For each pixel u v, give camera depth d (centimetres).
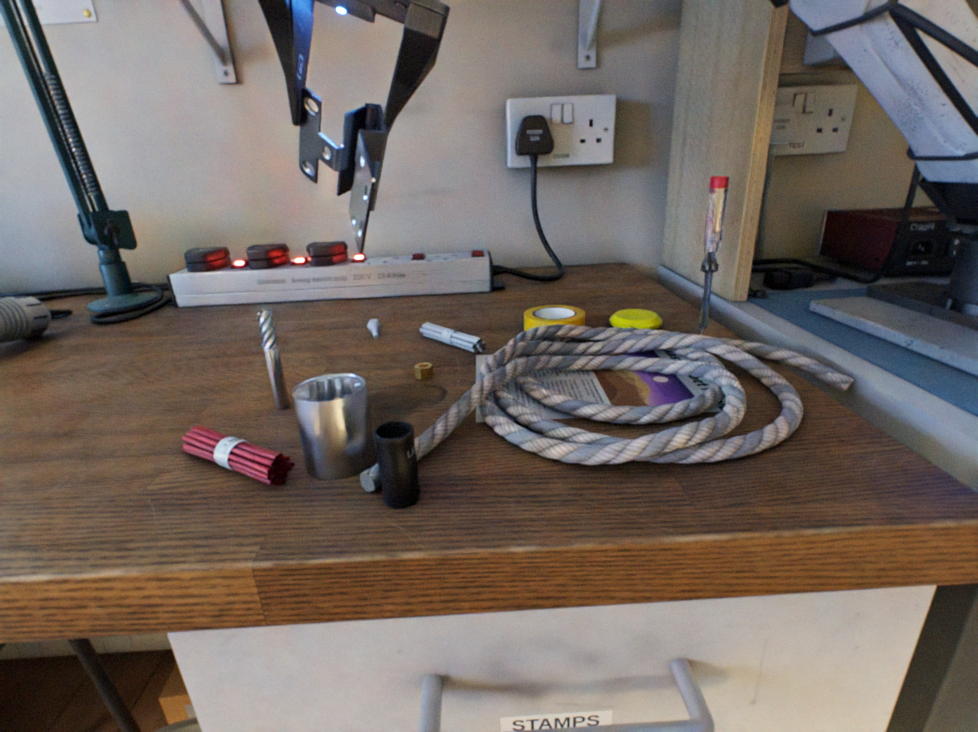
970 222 44.6
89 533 25.7
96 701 97.1
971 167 38.2
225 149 74.9
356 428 28.7
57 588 23.3
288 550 24.0
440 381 41.4
